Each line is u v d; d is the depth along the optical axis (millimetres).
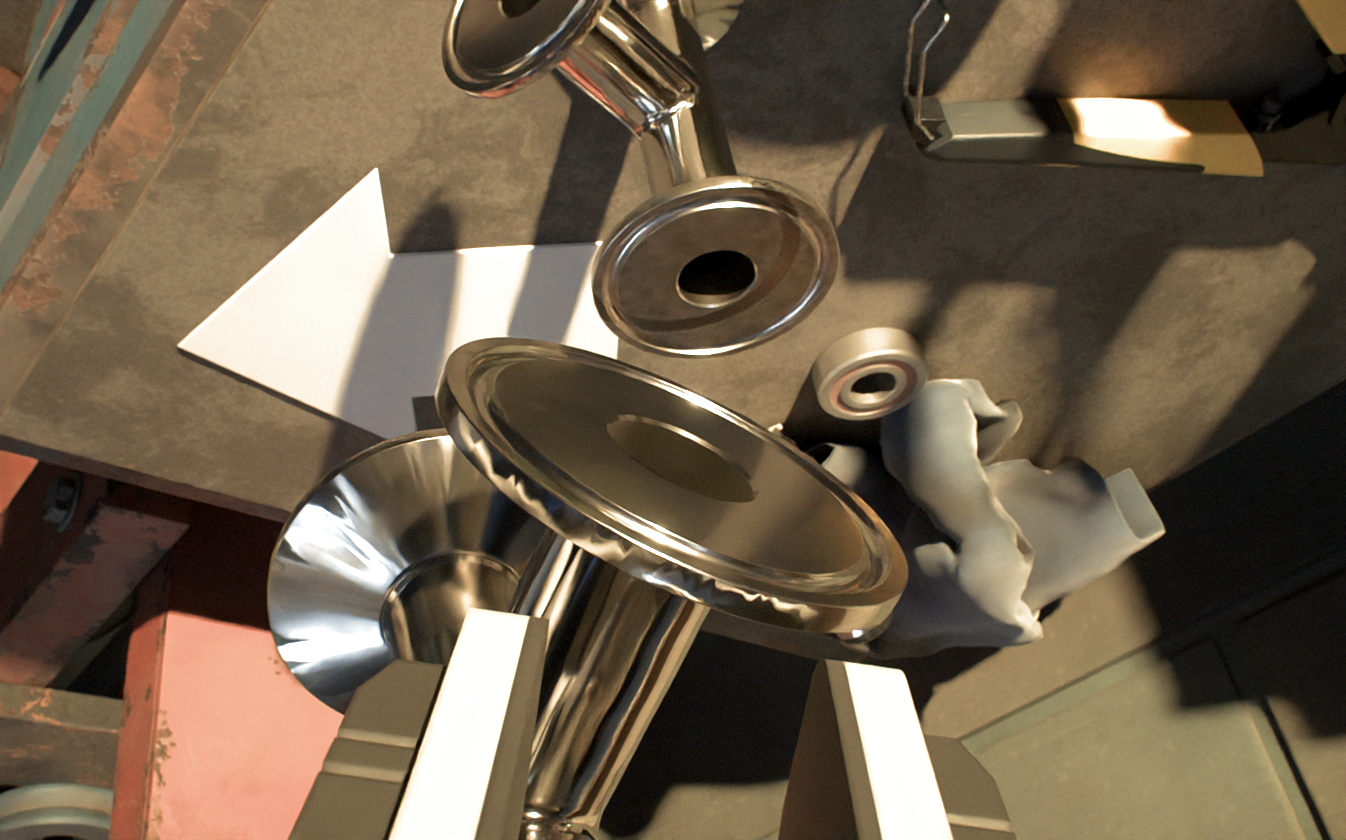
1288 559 551
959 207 396
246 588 616
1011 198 396
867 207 389
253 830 552
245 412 422
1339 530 538
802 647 650
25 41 1346
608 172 361
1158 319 460
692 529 110
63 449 423
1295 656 537
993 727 645
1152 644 592
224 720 571
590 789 130
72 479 607
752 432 147
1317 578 544
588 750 127
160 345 390
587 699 124
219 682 579
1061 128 355
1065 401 495
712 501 118
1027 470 517
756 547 113
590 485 108
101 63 388
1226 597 568
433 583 167
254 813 556
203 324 384
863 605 111
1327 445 553
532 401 121
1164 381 494
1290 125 381
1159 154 367
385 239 367
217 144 332
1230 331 473
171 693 561
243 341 392
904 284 422
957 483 452
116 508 567
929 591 478
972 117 355
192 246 359
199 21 306
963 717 655
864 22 332
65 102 397
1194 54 359
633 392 138
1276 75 371
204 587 601
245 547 629
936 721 667
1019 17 339
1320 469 552
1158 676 583
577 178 361
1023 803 616
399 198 357
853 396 451
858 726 96
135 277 365
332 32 310
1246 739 544
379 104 330
